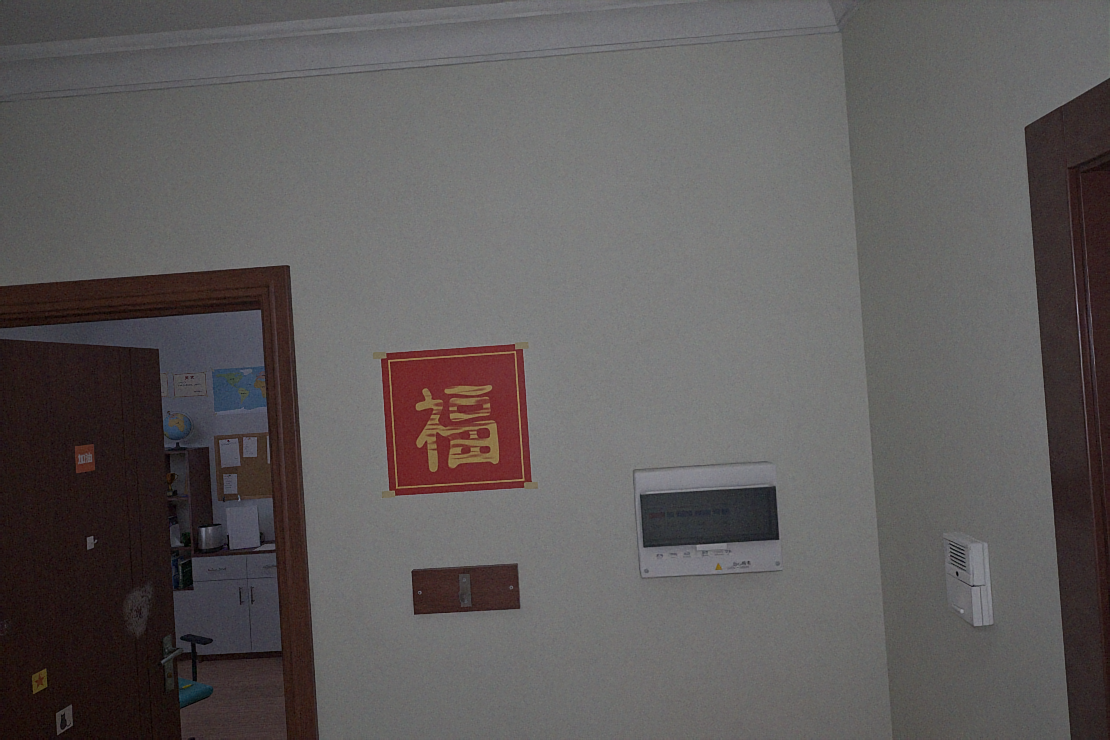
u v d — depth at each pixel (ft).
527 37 5.081
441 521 5.133
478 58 5.134
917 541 4.390
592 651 5.082
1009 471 3.357
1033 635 3.255
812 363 5.047
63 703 6.910
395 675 5.133
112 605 7.648
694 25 5.042
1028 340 3.145
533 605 5.102
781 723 5.027
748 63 5.088
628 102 5.117
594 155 5.122
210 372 18.825
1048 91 2.902
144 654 8.093
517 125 5.145
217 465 18.730
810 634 5.026
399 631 5.136
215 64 5.166
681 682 5.056
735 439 5.061
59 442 7.078
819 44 5.070
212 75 5.185
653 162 5.105
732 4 4.948
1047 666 3.166
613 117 5.119
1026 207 3.096
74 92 5.244
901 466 4.548
